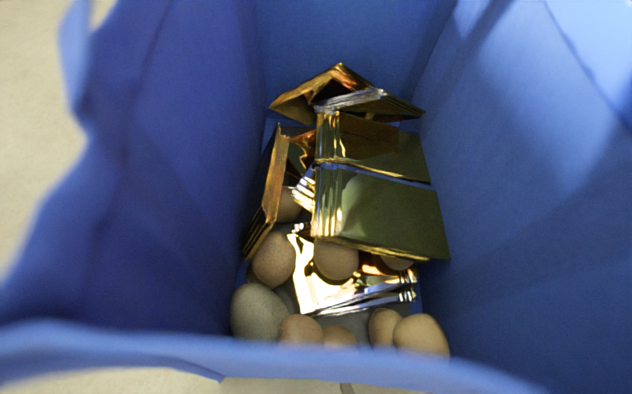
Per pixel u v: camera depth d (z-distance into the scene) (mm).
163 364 187
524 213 230
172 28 197
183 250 202
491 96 279
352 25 412
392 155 411
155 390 362
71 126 546
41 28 676
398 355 73
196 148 228
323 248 354
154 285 166
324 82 445
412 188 382
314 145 450
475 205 301
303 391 364
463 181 327
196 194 226
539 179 215
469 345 296
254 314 345
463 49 347
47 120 551
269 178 361
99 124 110
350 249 352
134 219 141
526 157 228
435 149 402
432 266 387
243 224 389
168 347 72
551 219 204
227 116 297
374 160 397
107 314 123
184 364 220
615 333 173
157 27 177
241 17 330
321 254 353
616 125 160
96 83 127
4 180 489
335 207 340
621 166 159
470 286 301
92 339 73
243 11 339
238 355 72
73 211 101
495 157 270
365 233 328
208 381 366
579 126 180
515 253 240
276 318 351
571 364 197
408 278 383
